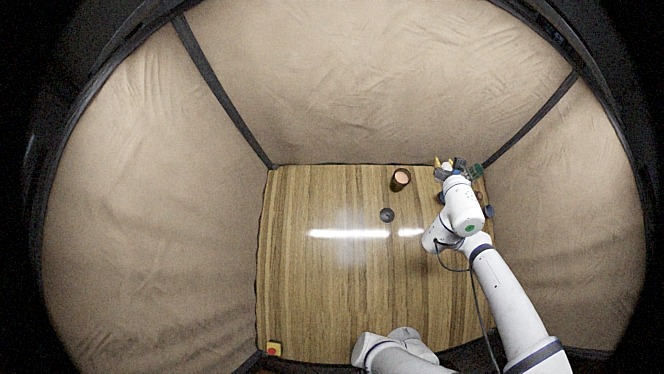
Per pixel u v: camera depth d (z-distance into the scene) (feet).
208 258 1.566
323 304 2.475
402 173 2.883
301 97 1.914
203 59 1.160
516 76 1.171
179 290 1.049
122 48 0.293
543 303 1.130
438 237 1.662
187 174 1.351
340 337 2.246
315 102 2.003
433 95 1.776
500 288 0.871
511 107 1.619
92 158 0.343
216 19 0.859
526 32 0.640
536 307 1.239
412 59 1.374
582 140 0.767
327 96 1.910
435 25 0.999
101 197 0.426
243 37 1.105
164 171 1.048
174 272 1.031
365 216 3.010
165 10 1.148
